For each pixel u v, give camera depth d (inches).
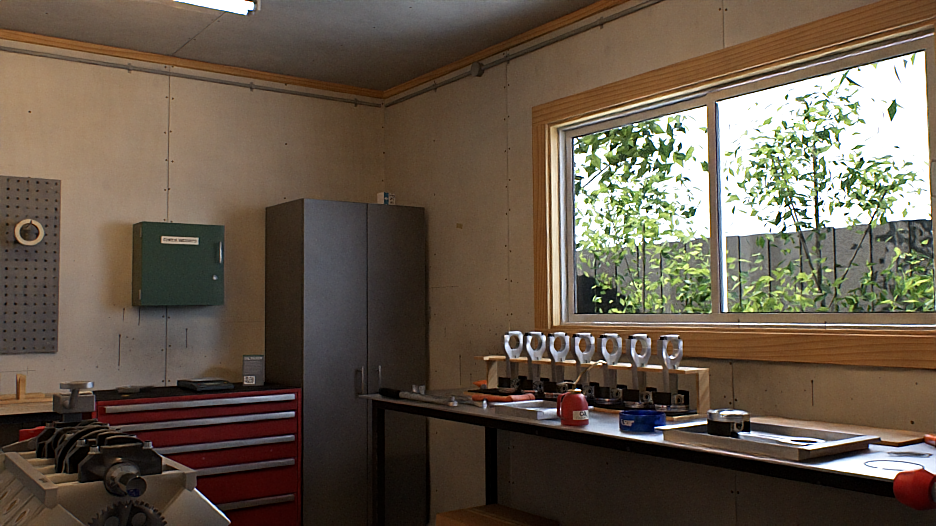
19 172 147.01
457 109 167.40
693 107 123.91
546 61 146.19
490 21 144.47
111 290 154.74
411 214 171.74
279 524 150.92
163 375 159.30
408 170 181.56
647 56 127.54
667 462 122.32
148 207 159.31
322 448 157.76
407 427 168.60
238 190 169.63
